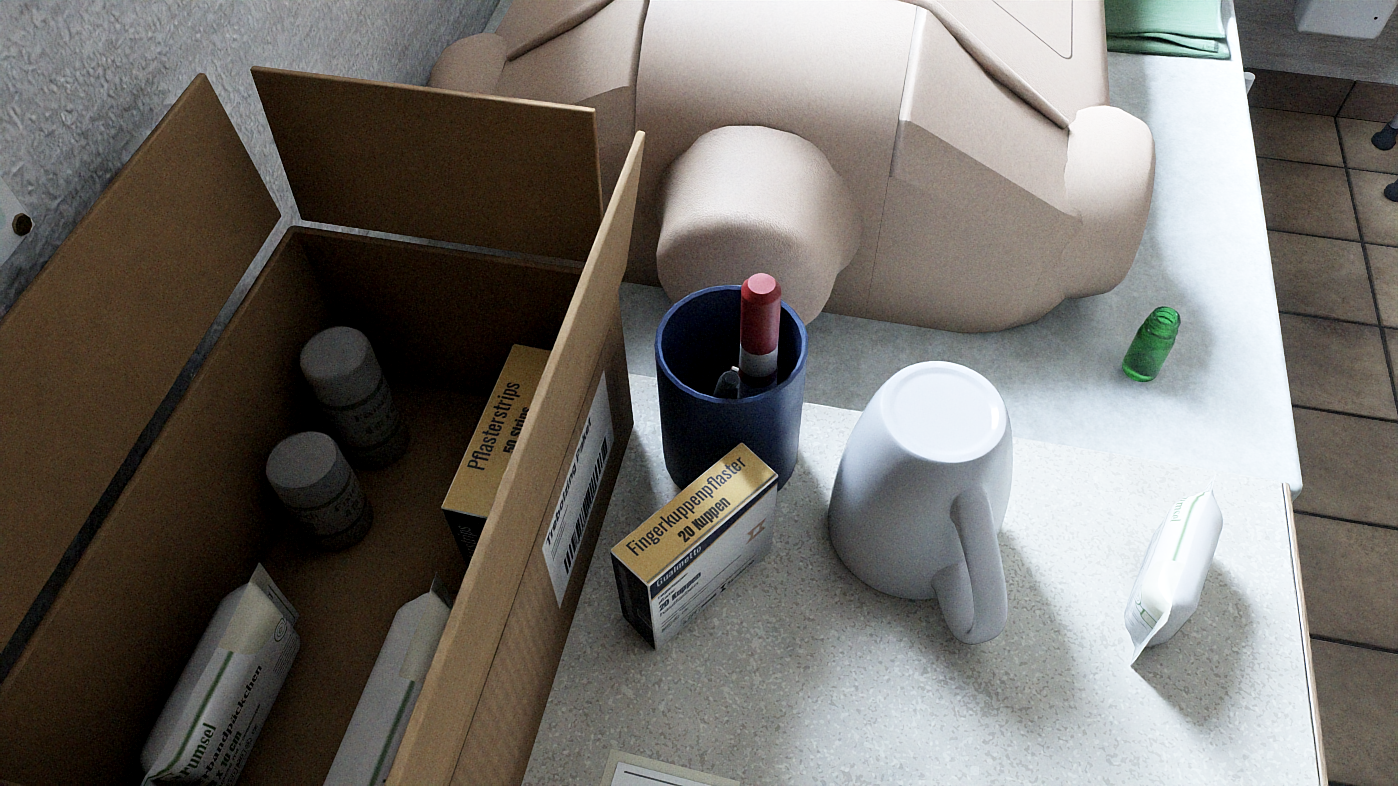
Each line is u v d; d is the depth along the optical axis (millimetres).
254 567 518
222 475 478
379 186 477
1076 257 600
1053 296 631
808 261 566
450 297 519
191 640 475
